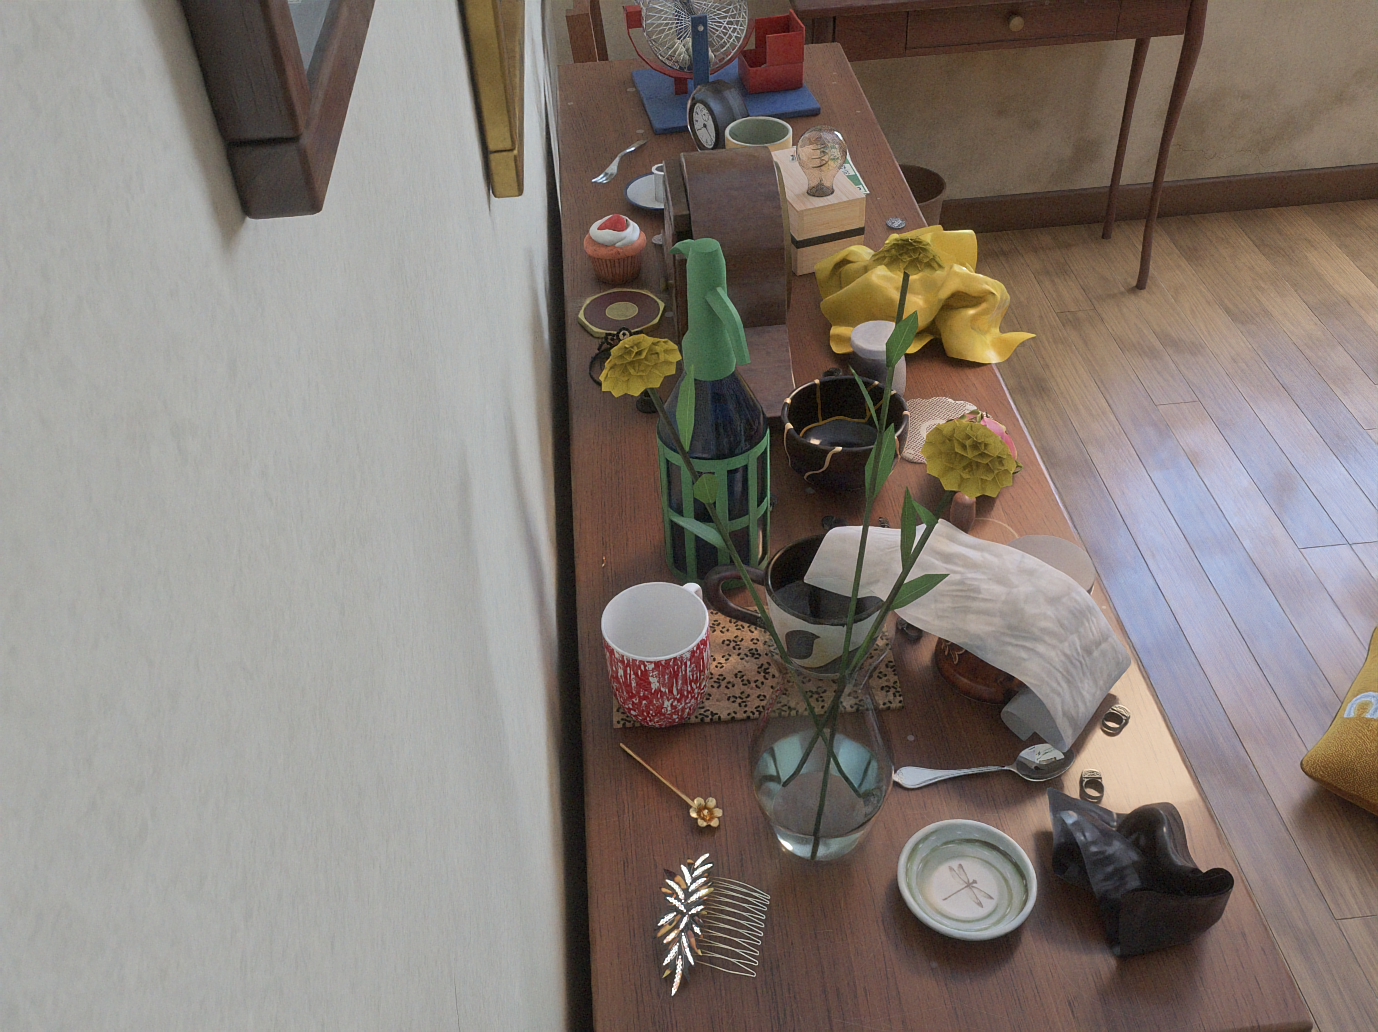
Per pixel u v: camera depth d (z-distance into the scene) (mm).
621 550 1202
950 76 3158
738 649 1095
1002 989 859
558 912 896
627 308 1505
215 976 220
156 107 231
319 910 288
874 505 1234
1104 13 2730
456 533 566
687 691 1001
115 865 184
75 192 192
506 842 640
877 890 919
